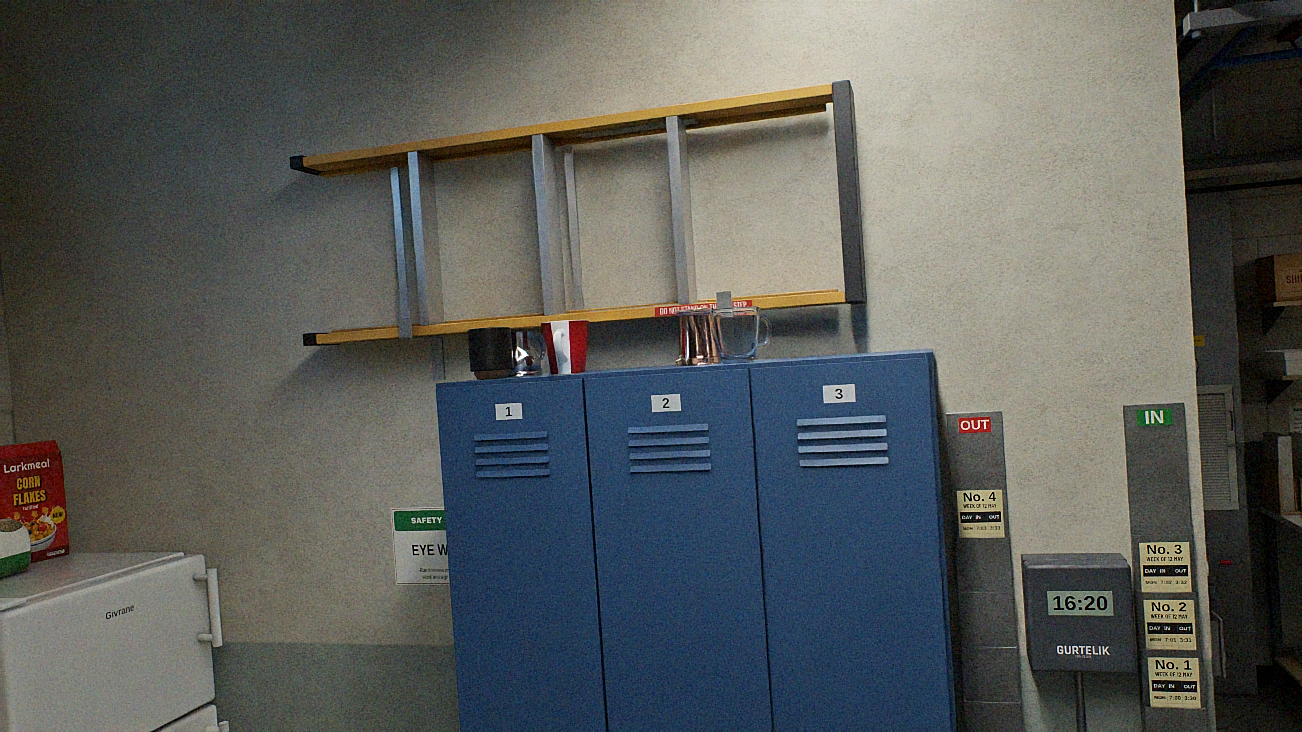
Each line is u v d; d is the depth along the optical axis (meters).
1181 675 1.818
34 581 2.173
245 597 2.424
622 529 1.688
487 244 2.213
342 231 2.313
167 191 2.444
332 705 2.368
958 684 1.969
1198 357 4.829
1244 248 4.899
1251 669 4.815
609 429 1.688
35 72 2.542
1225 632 4.838
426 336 2.180
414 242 2.140
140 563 2.307
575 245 2.123
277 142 2.352
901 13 1.952
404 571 2.298
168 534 2.480
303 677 2.387
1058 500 1.905
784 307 1.936
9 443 2.588
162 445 2.476
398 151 2.143
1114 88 1.852
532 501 1.732
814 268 2.017
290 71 2.336
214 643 2.351
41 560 2.435
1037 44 1.886
